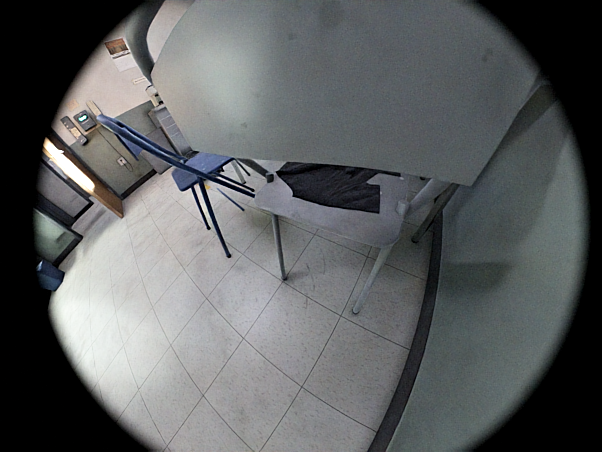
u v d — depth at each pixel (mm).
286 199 342
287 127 96
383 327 501
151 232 1062
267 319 578
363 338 490
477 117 50
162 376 422
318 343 501
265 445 288
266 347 507
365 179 349
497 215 277
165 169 2016
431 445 138
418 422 204
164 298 670
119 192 1675
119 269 843
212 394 395
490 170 340
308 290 638
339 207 303
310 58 59
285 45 56
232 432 312
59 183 1509
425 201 200
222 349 507
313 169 399
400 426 238
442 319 356
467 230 404
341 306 578
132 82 1260
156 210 1280
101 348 466
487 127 51
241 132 115
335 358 461
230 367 462
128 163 1670
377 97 65
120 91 1191
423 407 223
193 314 608
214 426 320
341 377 417
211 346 515
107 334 523
